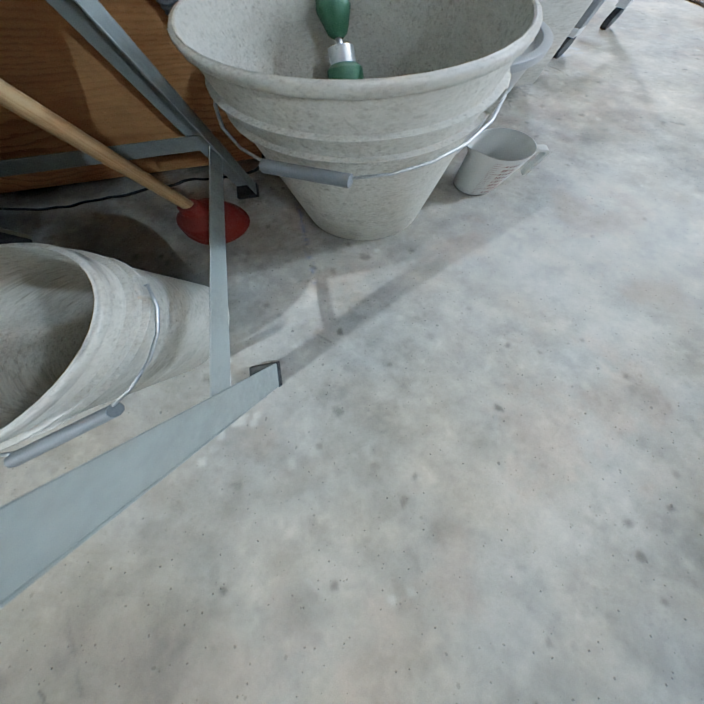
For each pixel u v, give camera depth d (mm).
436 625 272
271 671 260
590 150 594
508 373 382
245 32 256
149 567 296
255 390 302
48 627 276
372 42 313
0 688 258
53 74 347
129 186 567
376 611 277
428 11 267
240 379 385
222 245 331
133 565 297
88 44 321
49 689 257
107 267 256
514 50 156
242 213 496
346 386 378
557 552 296
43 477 335
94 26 246
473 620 273
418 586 285
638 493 318
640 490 319
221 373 253
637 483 322
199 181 570
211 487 327
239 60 264
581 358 390
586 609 276
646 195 531
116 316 225
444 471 331
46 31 302
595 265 461
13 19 287
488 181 475
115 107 407
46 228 518
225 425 232
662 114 649
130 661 265
